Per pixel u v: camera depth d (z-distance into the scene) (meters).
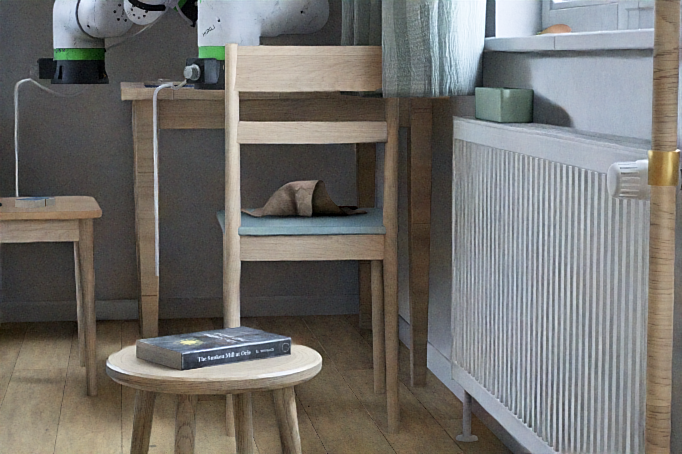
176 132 4.810
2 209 3.713
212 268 4.871
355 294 4.939
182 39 4.782
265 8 3.420
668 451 1.360
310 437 3.334
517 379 2.705
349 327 4.695
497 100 2.864
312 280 4.919
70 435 3.353
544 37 2.831
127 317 4.838
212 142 4.828
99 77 4.179
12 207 3.763
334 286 4.931
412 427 3.423
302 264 4.909
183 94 3.639
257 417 3.519
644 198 1.958
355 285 4.940
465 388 3.114
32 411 3.581
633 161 2.073
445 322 3.909
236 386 2.298
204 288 4.874
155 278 3.714
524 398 2.662
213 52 3.400
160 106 3.684
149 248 3.703
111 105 4.773
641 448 2.057
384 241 3.358
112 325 4.733
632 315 2.090
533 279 2.604
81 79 4.130
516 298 2.708
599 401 2.241
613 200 2.169
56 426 3.434
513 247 2.730
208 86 3.402
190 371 2.340
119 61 4.762
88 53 4.140
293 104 3.727
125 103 4.779
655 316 1.345
